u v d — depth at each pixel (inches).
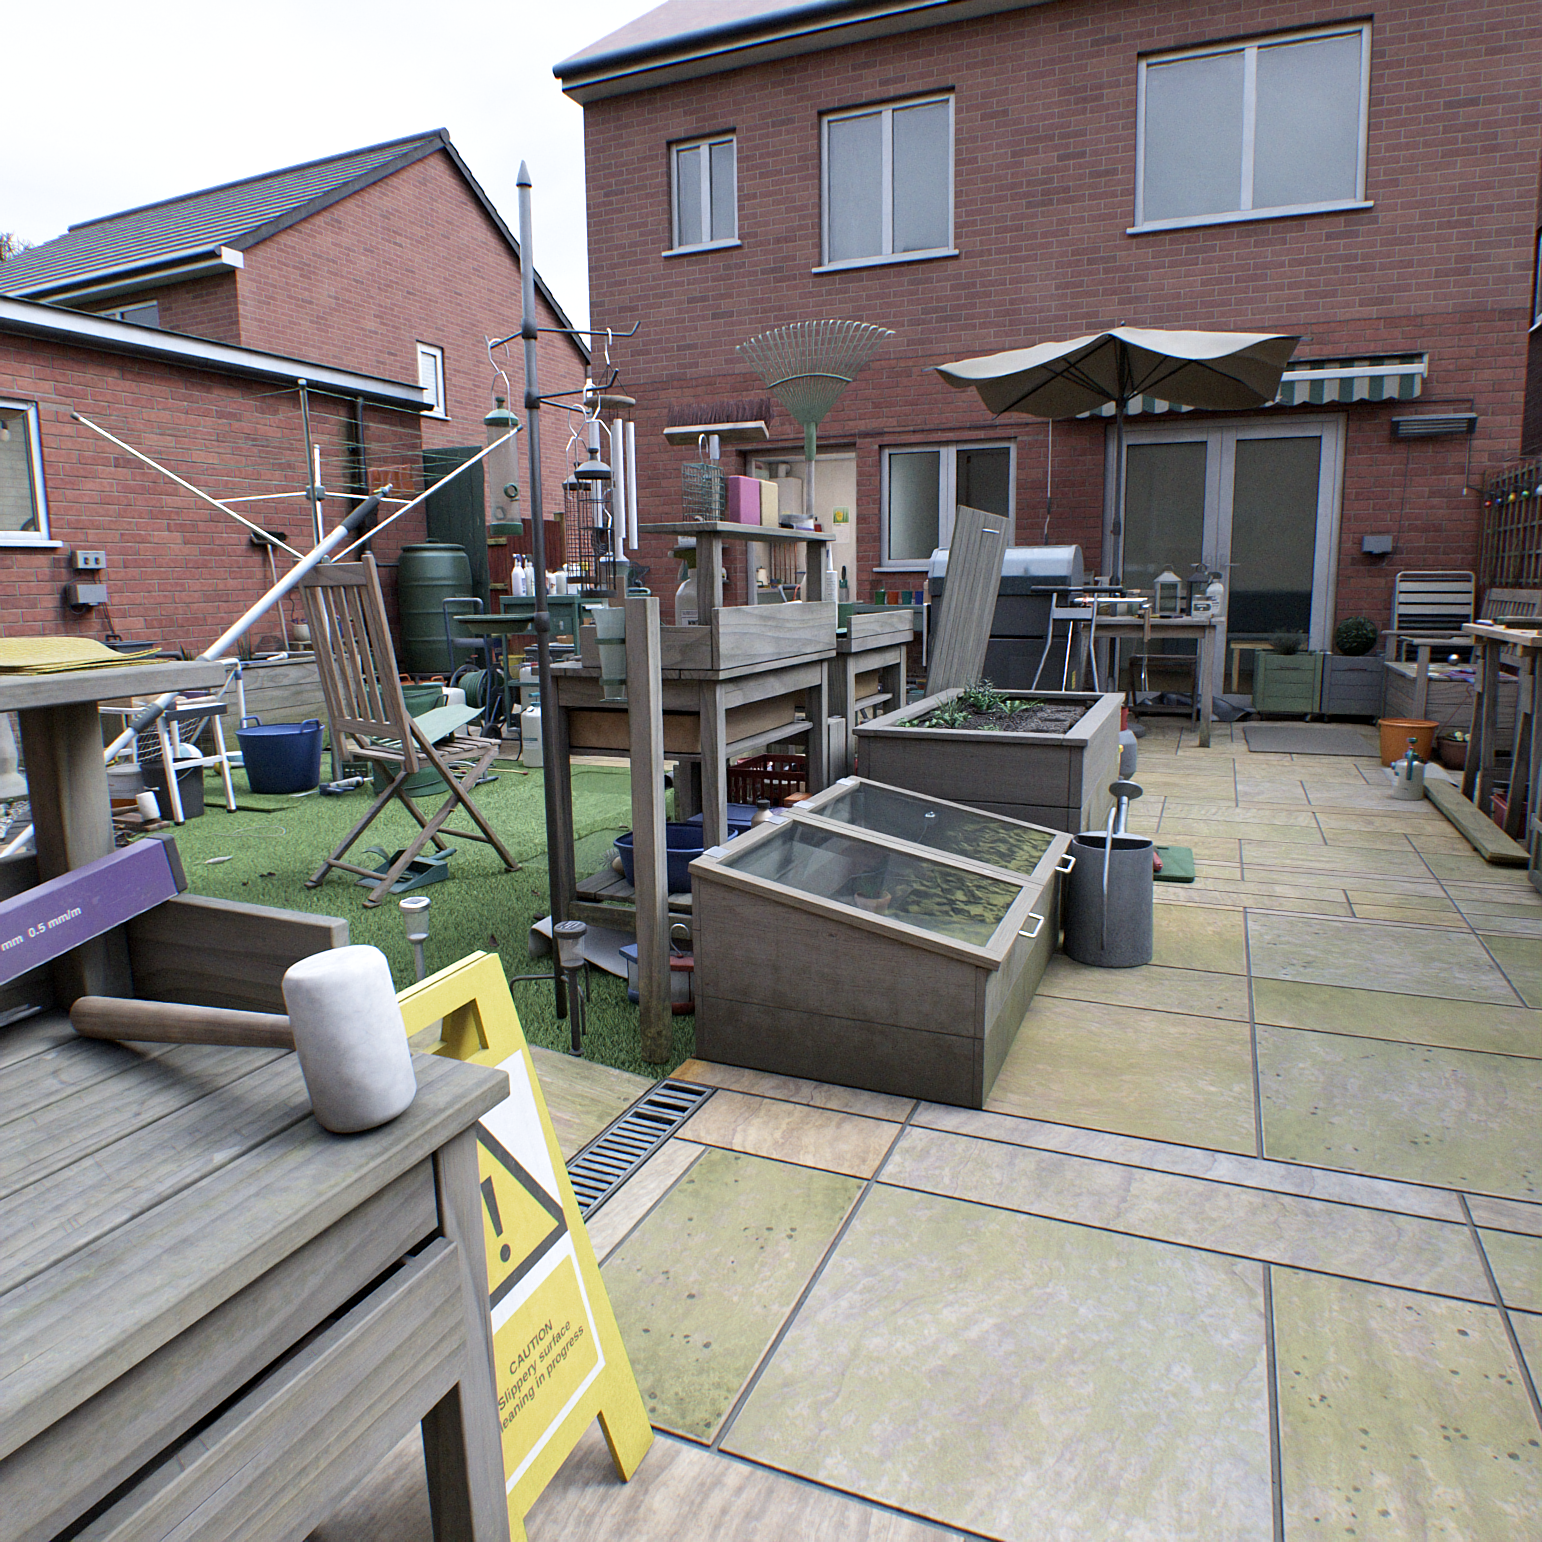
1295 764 215.37
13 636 219.53
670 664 94.41
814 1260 59.43
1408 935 111.45
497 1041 41.95
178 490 253.87
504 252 636.81
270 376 271.15
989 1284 57.11
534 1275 41.35
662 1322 54.43
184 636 257.91
